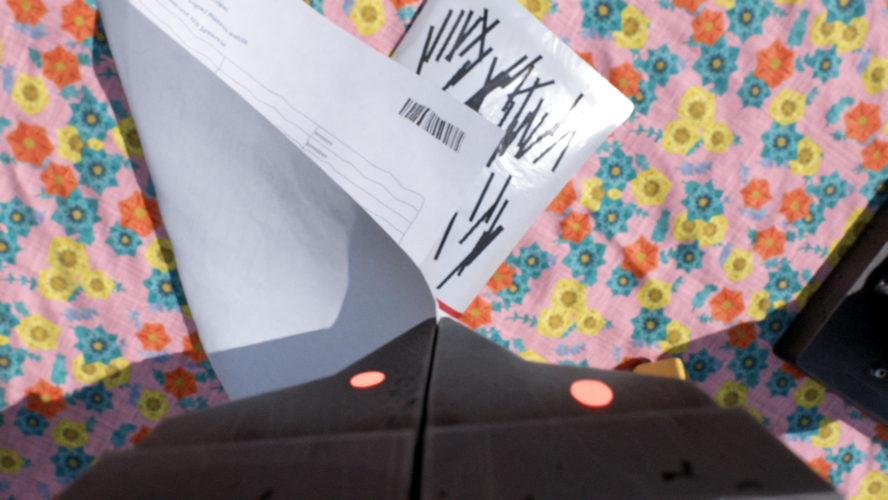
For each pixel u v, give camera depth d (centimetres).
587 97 18.2
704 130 20.0
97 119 18.7
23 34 18.0
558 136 18.0
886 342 20.4
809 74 19.8
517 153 17.8
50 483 21.7
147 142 13.9
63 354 20.5
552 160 18.1
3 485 21.6
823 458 23.5
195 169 13.3
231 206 13.4
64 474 21.6
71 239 19.6
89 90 18.5
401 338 8.3
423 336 8.3
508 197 18.1
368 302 13.4
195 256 15.2
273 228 13.2
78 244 19.6
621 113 18.6
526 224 18.9
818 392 22.8
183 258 15.7
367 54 17.6
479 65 17.3
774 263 21.4
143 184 19.3
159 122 13.1
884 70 19.9
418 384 5.5
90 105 18.6
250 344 15.9
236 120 11.5
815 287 21.7
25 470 21.5
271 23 18.3
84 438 21.3
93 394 20.9
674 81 19.6
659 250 21.0
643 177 20.3
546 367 5.8
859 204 21.0
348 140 17.6
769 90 19.9
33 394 20.8
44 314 20.1
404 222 17.7
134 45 12.3
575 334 21.5
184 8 17.2
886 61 19.9
